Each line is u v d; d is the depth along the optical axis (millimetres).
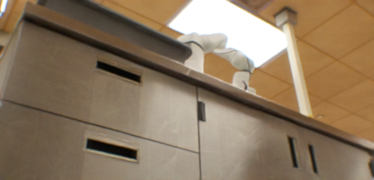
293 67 3144
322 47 3897
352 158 1643
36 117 865
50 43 976
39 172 814
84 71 1001
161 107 1108
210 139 1171
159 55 1165
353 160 1641
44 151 841
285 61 4086
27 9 950
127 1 3288
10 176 776
